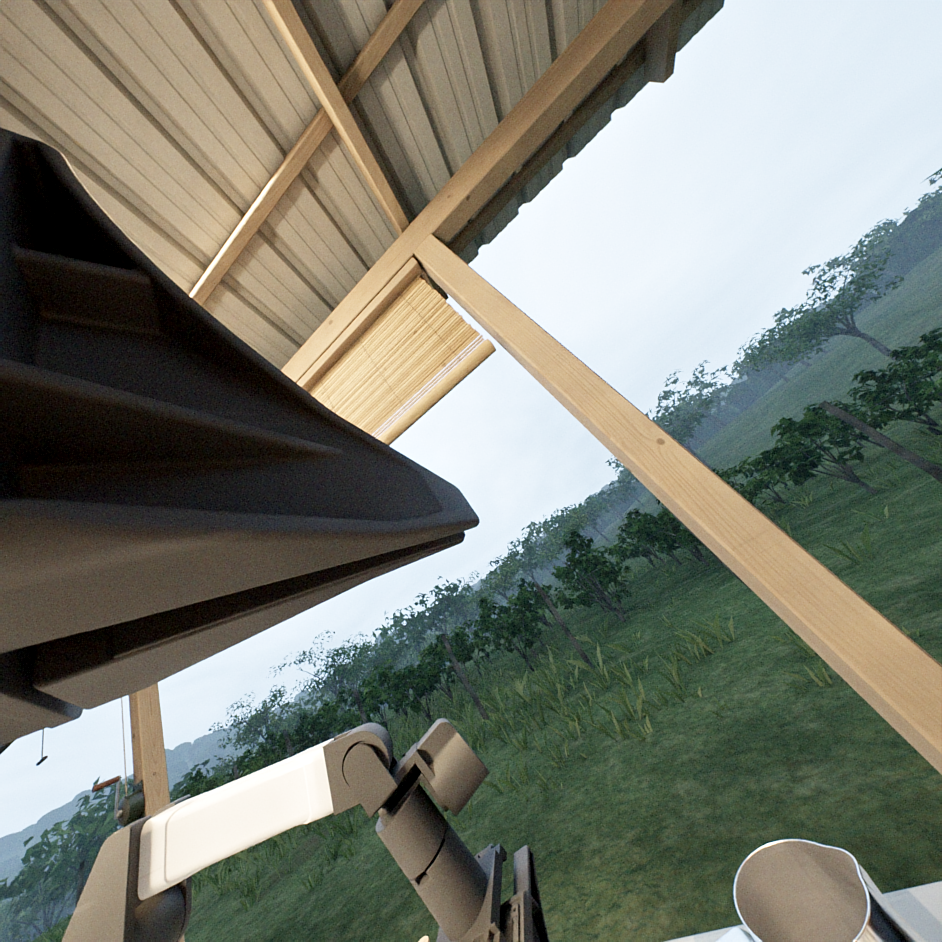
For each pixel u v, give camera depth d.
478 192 1.160
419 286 1.225
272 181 1.105
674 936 1.083
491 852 0.330
